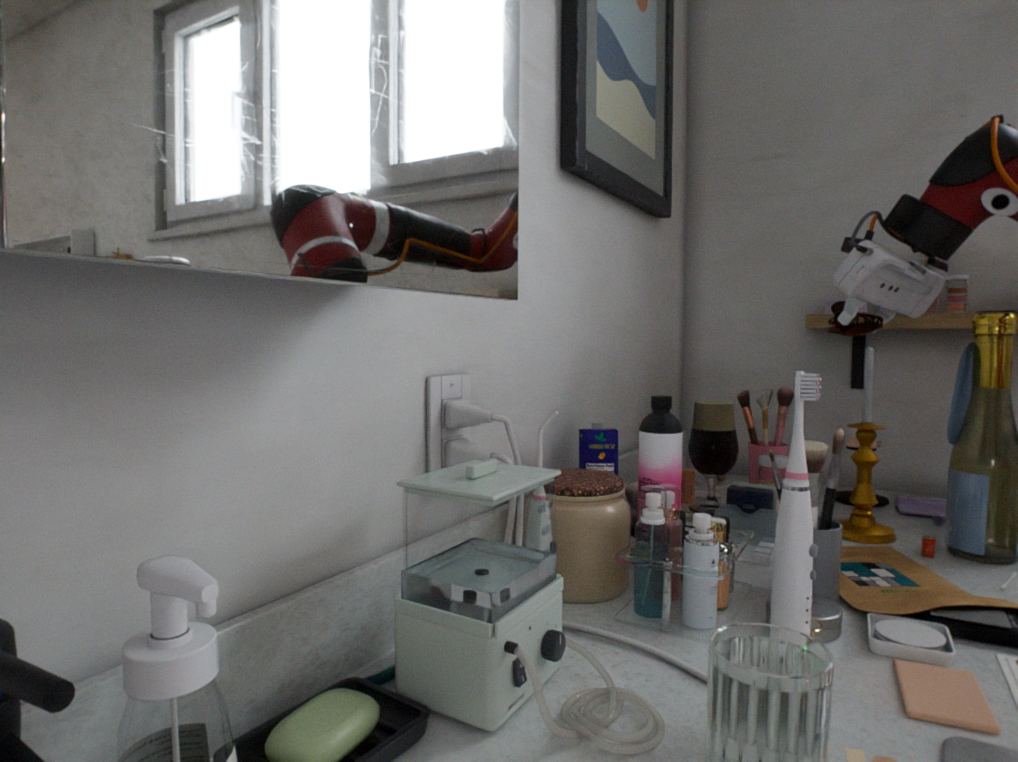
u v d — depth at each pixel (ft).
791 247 4.115
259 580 1.520
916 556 2.708
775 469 2.297
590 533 2.211
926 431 3.775
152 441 1.285
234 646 1.420
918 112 3.713
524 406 2.594
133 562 1.259
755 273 4.238
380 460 1.872
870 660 1.826
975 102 3.566
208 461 1.395
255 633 1.467
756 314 4.247
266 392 1.521
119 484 1.231
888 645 1.836
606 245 3.263
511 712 1.519
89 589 1.188
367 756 1.304
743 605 2.218
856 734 1.479
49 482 1.124
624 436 3.580
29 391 1.092
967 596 2.102
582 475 2.436
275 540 1.557
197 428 1.370
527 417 2.618
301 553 1.628
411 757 1.402
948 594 2.113
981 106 3.553
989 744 1.408
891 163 3.800
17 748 0.765
